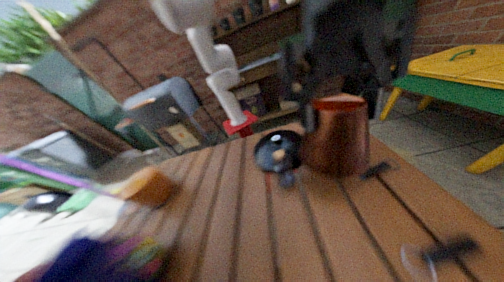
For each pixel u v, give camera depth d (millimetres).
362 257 138
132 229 275
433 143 834
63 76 1401
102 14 1074
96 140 2138
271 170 267
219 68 513
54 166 1682
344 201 188
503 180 581
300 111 139
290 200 216
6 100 1538
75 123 1860
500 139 715
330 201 194
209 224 238
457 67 627
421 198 159
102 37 1187
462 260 114
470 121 861
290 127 386
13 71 1325
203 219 240
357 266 134
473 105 563
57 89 1497
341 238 156
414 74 751
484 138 748
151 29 1177
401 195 169
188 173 373
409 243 134
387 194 175
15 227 1899
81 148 1800
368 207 172
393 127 1049
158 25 1161
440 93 668
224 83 582
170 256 209
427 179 172
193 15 313
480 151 704
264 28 1237
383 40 113
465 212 136
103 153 2039
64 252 146
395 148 897
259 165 289
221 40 1284
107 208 1481
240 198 263
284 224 191
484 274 104
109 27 1139
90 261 162
